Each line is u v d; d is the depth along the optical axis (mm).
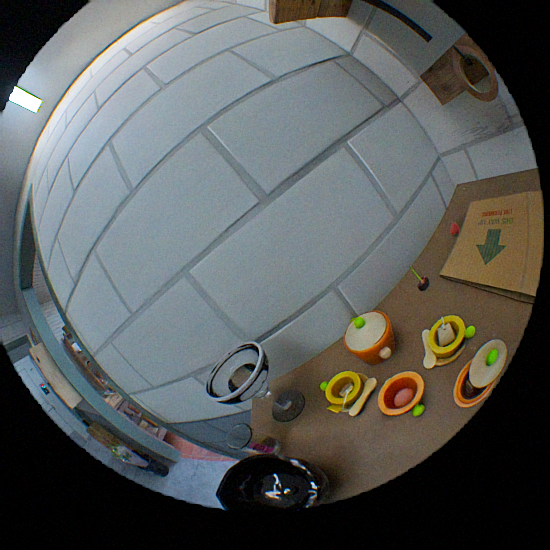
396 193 292
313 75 290
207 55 292
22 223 297
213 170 295
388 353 140
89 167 299
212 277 296
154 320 299
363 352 156
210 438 304
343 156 293
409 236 292
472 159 177
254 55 291
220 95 293
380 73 272
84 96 296
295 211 295
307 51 290
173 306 299
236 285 296
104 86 295
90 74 297
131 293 298
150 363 301
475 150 154
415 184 291
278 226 295
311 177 294
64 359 422
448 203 290
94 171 298
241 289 296
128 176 297
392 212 294
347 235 294
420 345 132
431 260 231
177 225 296
